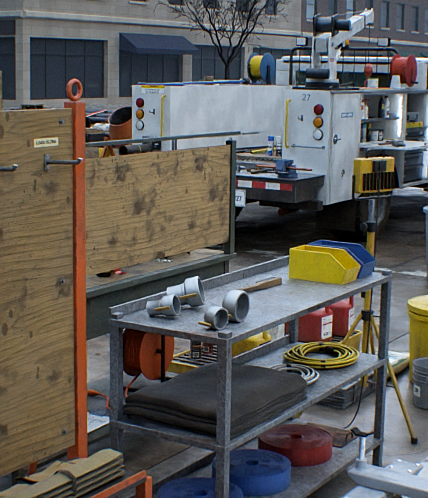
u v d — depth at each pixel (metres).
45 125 3.166
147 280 4.656
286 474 4.173
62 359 3.356
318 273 4.473
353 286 4.394
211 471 4.361
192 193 4.903
